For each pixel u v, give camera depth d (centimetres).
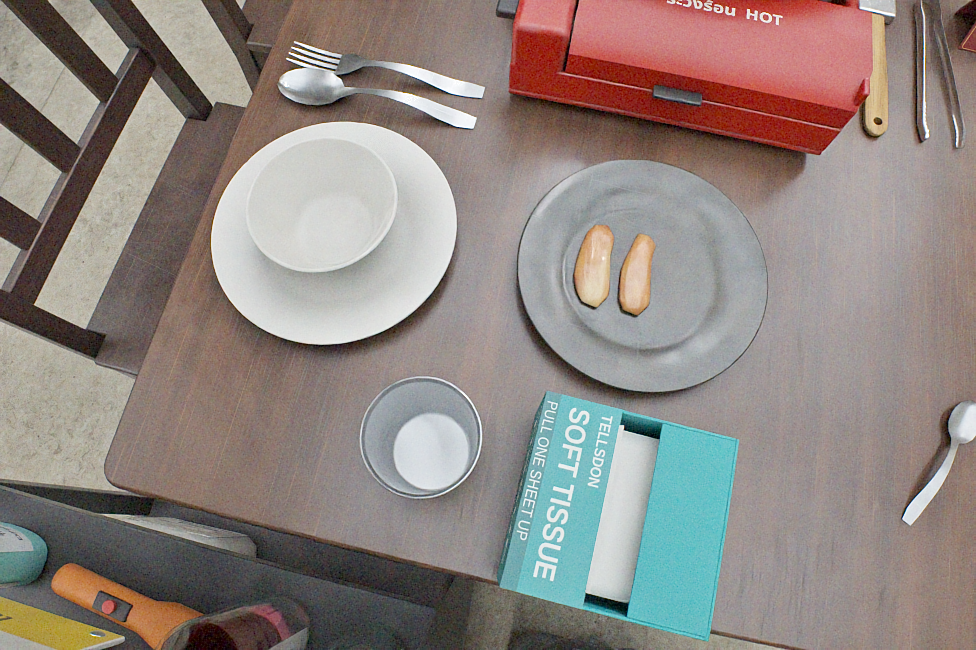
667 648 109.0
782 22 46.6
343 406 47.0
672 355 47.2
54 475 118.2
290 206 49.2
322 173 49.4
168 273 82.8
